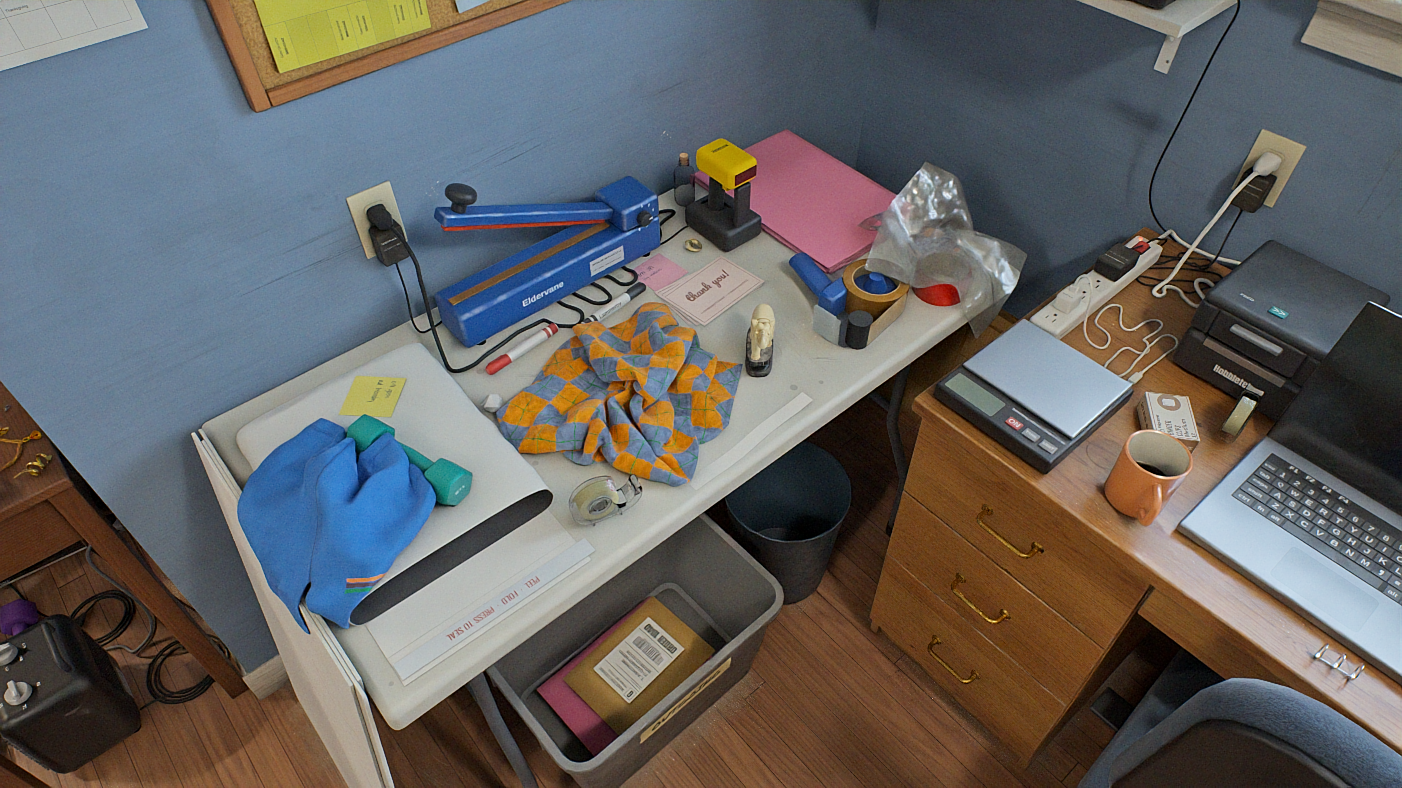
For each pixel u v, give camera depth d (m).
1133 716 1.343
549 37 1.408
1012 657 1.523
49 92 1.017
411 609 1.134
